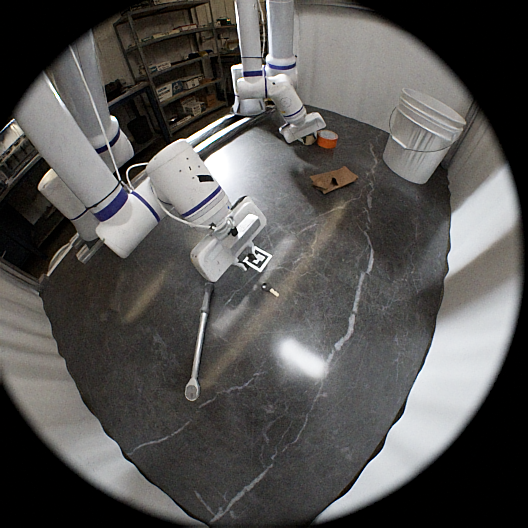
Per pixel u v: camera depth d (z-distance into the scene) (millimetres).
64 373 416
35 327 439
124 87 1678
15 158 1101
